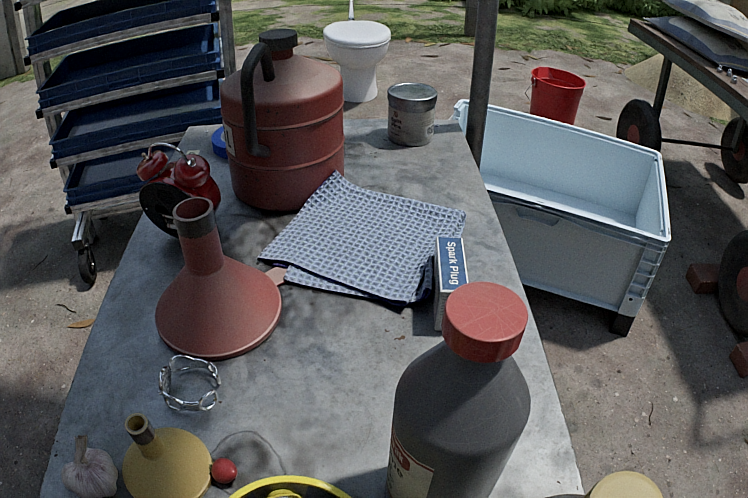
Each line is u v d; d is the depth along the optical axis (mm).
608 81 3369
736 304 1470
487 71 869
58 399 1272
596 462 1171
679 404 1288
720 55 1561
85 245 1610
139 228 699
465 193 773
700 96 3092
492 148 1966
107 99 1344
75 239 1557
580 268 1465
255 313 543
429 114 854
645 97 3195
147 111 1654
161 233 690
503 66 3409
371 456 443
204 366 503
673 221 2014
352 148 874
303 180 697
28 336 1448
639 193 1788
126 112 1661
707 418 1235
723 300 1545
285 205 715
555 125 1802
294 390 499
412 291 584
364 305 592
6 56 3638
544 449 444
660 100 2062
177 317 524
